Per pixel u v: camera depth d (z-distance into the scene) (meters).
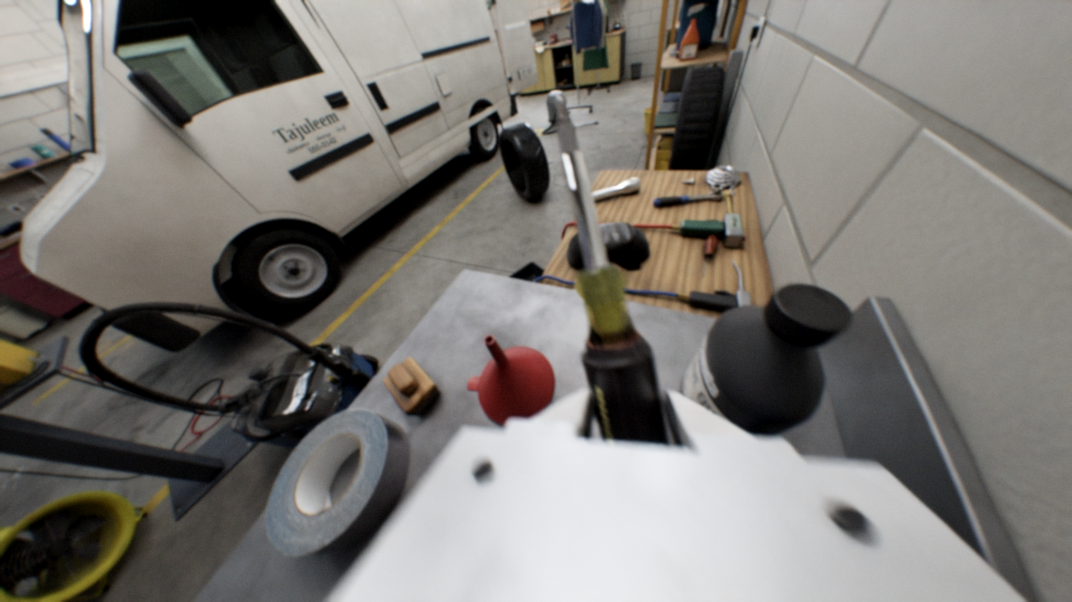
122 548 1.013
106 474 1.335
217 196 1.430
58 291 2.649
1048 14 0.158
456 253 2.200
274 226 1.741
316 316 1.961
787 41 0.668
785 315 0.157
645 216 0.752
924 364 0.211
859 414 0.242
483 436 0.084
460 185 3.230
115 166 1.119
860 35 0.369
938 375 0.198
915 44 0.269
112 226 1.151
